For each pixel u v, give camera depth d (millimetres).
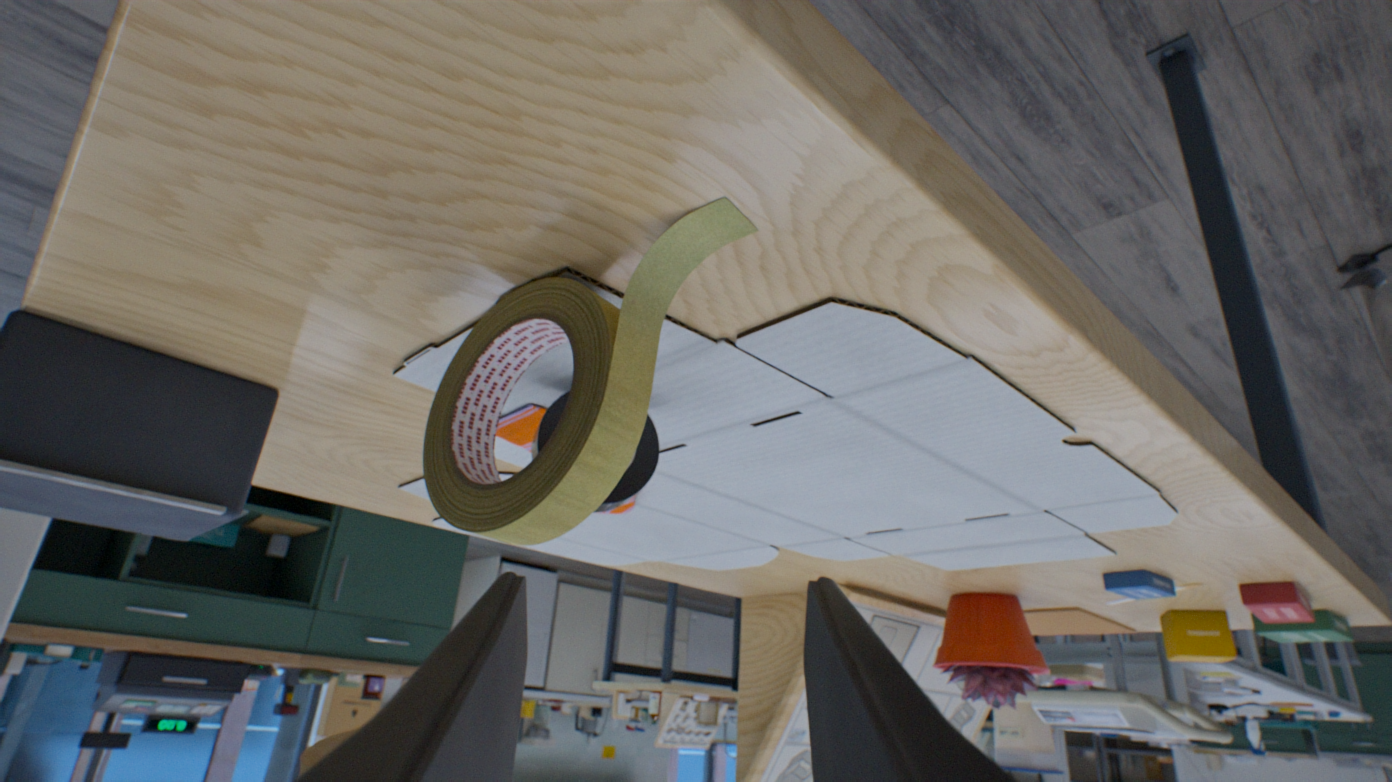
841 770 74
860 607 866
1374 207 1480
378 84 210
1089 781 9811
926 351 326
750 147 223
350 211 266
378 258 293
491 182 246
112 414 367
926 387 359
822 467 476
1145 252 1661
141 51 205
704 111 211
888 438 423
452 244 281
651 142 224
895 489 508
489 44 195
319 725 3115
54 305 349
